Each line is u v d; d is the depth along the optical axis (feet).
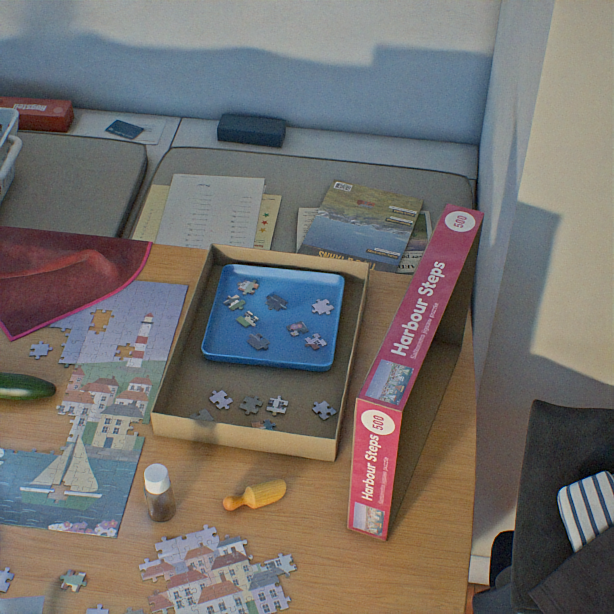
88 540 4.413
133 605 4.197
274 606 4.192
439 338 5.231
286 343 5.206
